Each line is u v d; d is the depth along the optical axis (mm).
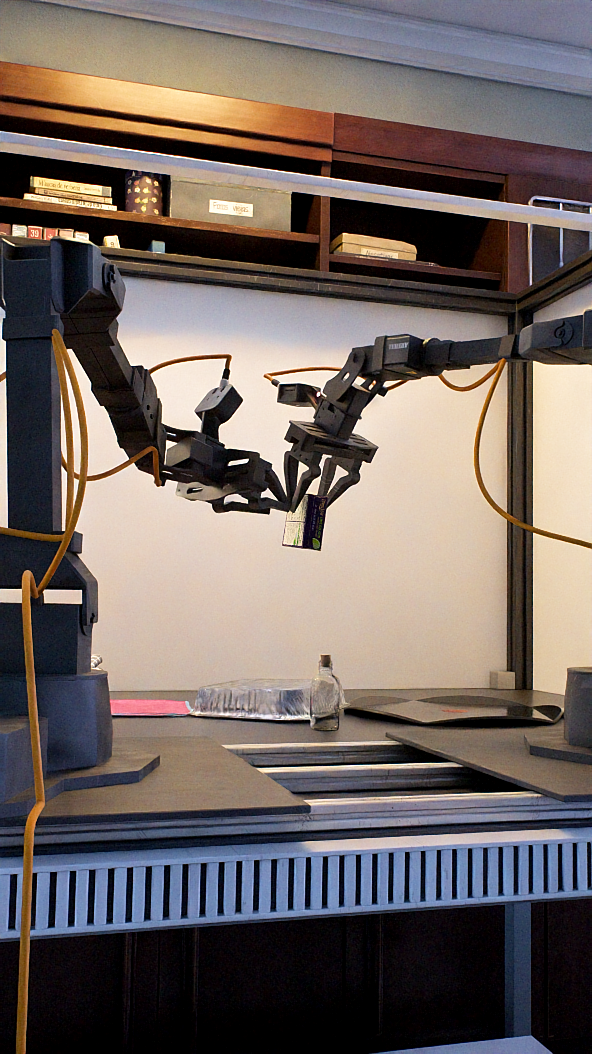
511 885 756
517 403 2110
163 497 1929
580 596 1922
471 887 750
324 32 2635
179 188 2273
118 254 1894
